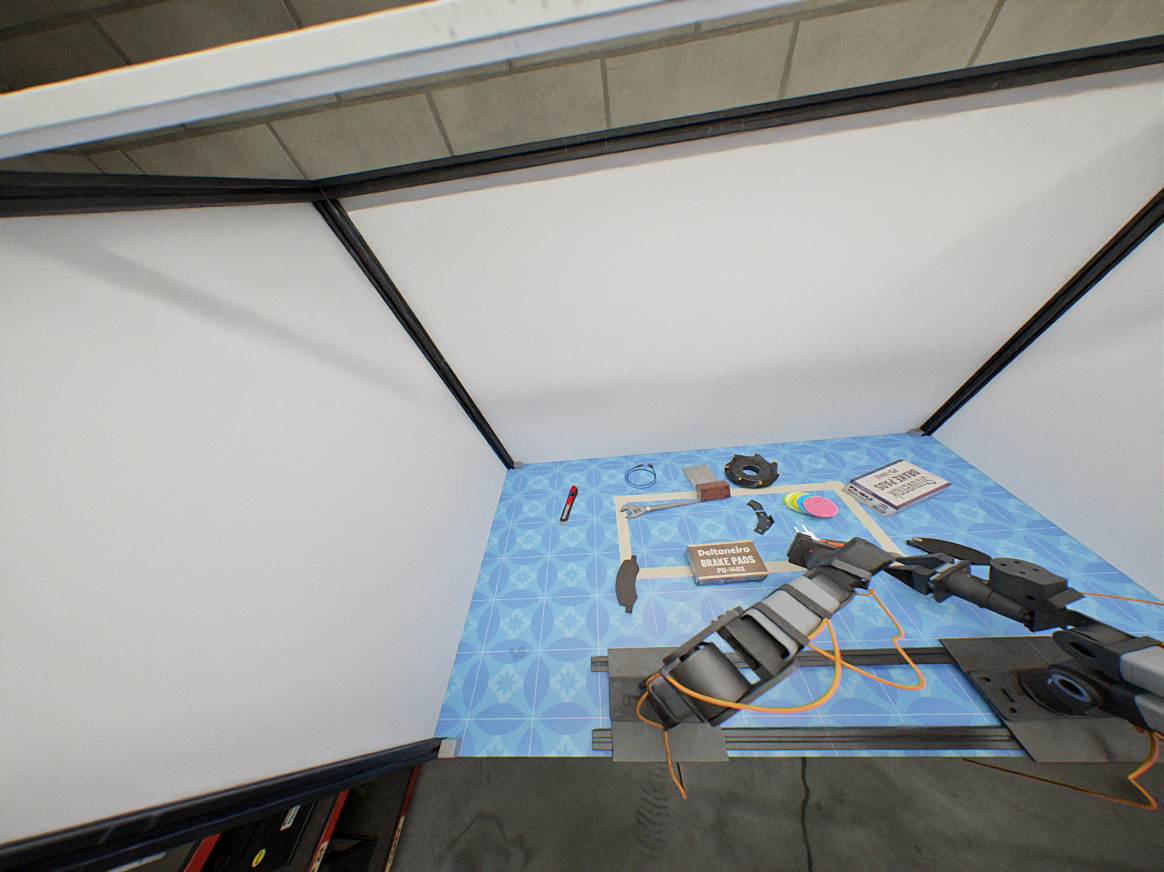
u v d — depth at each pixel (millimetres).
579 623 755
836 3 663
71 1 645
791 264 654
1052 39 707
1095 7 674
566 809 1016
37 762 232
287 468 433
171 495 321
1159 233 587
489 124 797
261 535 392
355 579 509
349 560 504
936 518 851
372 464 578
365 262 619
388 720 529
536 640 737
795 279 679
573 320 747
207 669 327
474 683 686
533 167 525
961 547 769
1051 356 757
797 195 561
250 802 326
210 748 320
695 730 563
